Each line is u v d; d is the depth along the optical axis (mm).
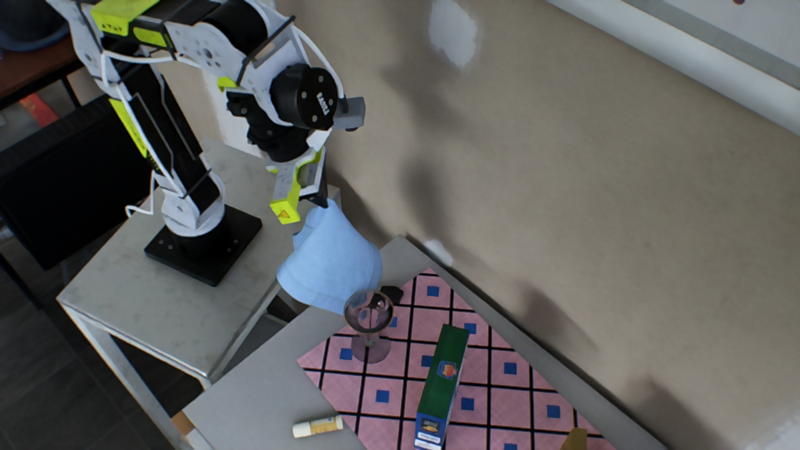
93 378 1882
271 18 669
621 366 910
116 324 1020
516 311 1033
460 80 806
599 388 986
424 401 817
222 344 1000
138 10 699
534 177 810
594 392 964
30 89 1588
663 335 805
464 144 877
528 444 915
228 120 1471
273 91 661
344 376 976
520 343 1012
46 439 1774
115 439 1776
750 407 764
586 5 589
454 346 862
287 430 930
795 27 475
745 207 610
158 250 1086
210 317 1028
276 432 928
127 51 820
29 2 1538
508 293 1019
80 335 1965
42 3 1566
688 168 632
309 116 663
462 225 1001
